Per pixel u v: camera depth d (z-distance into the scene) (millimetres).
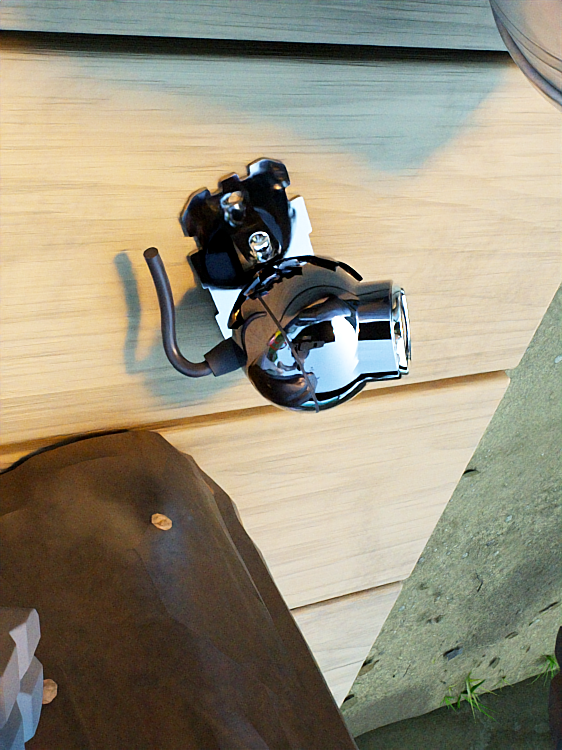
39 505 287
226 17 241
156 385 315
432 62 281
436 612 2418
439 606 2403
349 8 254
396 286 271
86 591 267
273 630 274
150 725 243
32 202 252
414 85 281
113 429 327
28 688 137
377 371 271
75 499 286
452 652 2601
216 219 279
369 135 285
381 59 273
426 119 291
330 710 278
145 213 269
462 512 2144
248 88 257
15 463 310
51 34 235
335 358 265
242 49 255
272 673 262
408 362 283
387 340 265
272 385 270
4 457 308
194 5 235
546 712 2888
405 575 472
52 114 238
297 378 266
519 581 2509
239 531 315
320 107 271
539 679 2966
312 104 270
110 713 245
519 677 2932
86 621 261
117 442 312
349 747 271
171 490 296
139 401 316
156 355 306
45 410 301
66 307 279
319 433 368
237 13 242
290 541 408
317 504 399
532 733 2818
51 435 309
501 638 2704
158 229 275
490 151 311
